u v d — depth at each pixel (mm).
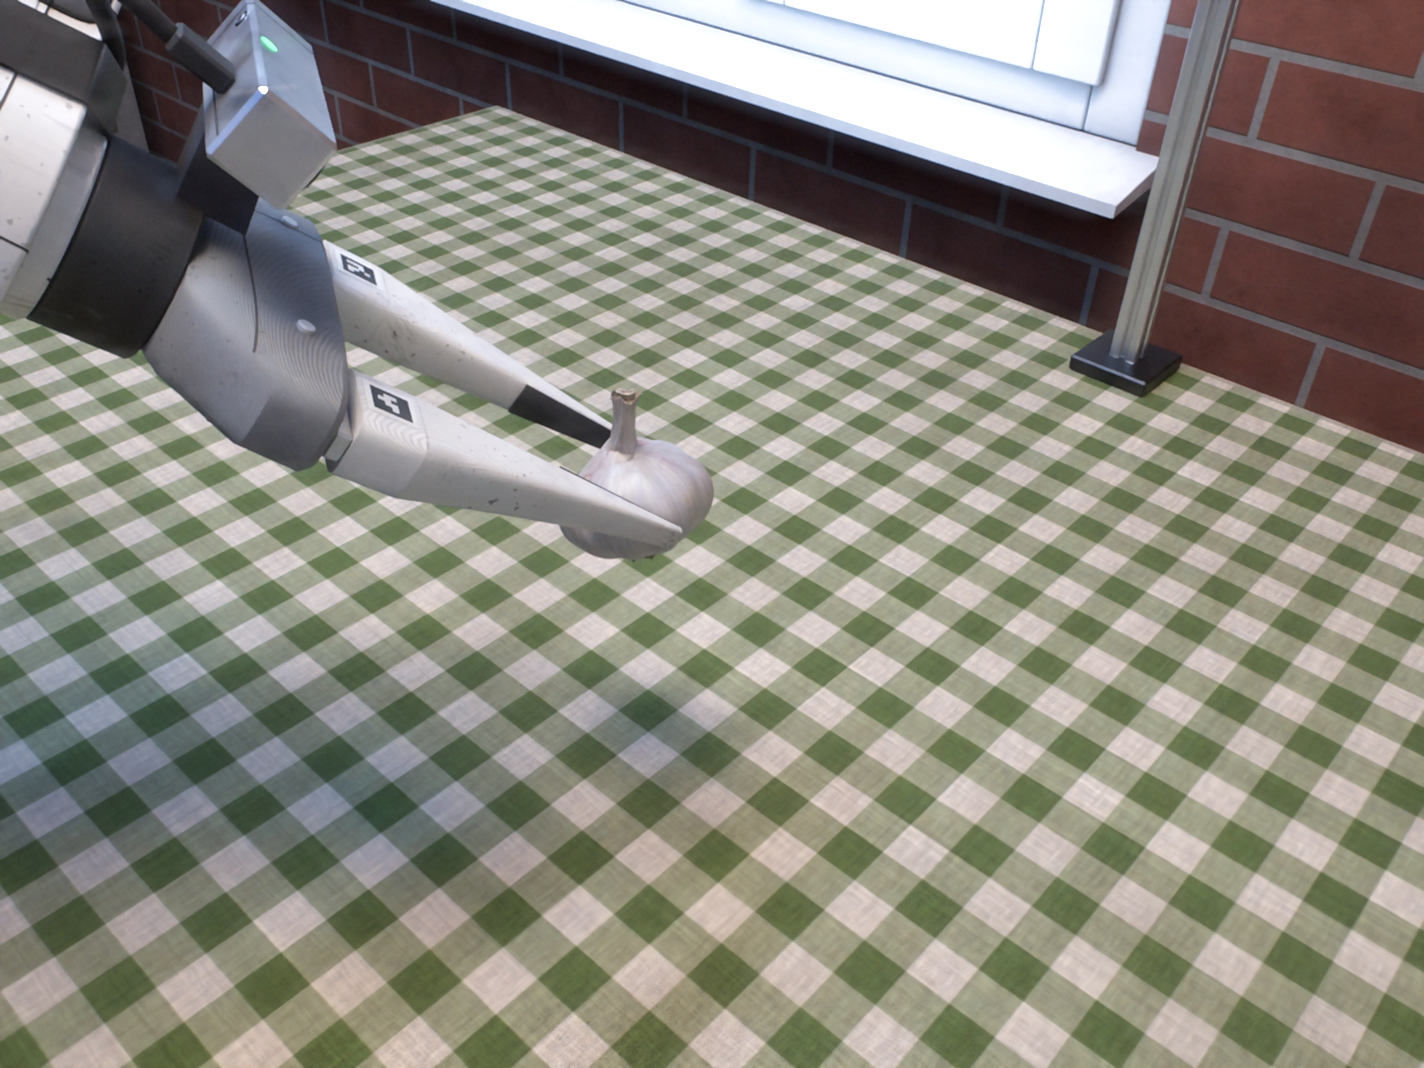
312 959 498
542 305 962
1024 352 924
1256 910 530
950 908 526
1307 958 512
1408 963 511
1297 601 698
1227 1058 475
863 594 692
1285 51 1019
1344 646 669
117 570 689
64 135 327
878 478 785
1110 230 1194
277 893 522
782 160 1436
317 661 636
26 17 324
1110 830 563
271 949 501
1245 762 599
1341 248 1056
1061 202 1217
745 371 889
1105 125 1157
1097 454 815
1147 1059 474
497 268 1013
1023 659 653
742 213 1119
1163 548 734
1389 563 729
